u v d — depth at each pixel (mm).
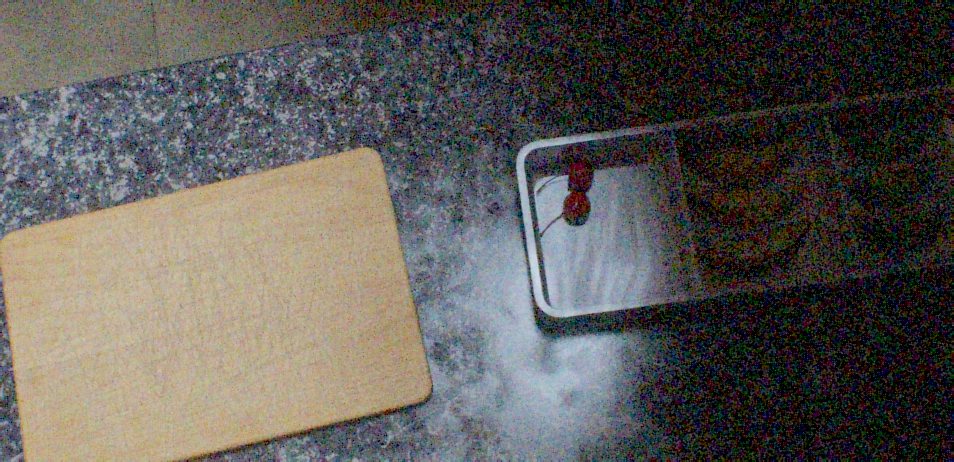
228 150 787
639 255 751
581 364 736
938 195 750
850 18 787
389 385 723
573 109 781
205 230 756
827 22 787
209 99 797
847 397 721
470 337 744
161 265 751
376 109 789
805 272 742
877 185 735
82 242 758
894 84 773
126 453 721
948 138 760
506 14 802
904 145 742
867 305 735
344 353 730
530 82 788
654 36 791
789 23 788
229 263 749
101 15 1833
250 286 744
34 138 797
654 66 786
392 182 774
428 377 723
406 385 722
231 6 1824
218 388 728
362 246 747
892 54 779
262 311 740
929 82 772
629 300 694
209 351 735
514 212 764
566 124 778
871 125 762
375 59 798
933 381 721
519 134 778
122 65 1808
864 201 752
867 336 730
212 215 758
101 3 1838
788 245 727
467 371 738
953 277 737
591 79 786
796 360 729
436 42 799
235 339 736
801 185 750
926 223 723
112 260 754
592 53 791
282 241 751
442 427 730
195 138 790
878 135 741
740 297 730
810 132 756
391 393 721
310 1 1819
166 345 737
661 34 792
